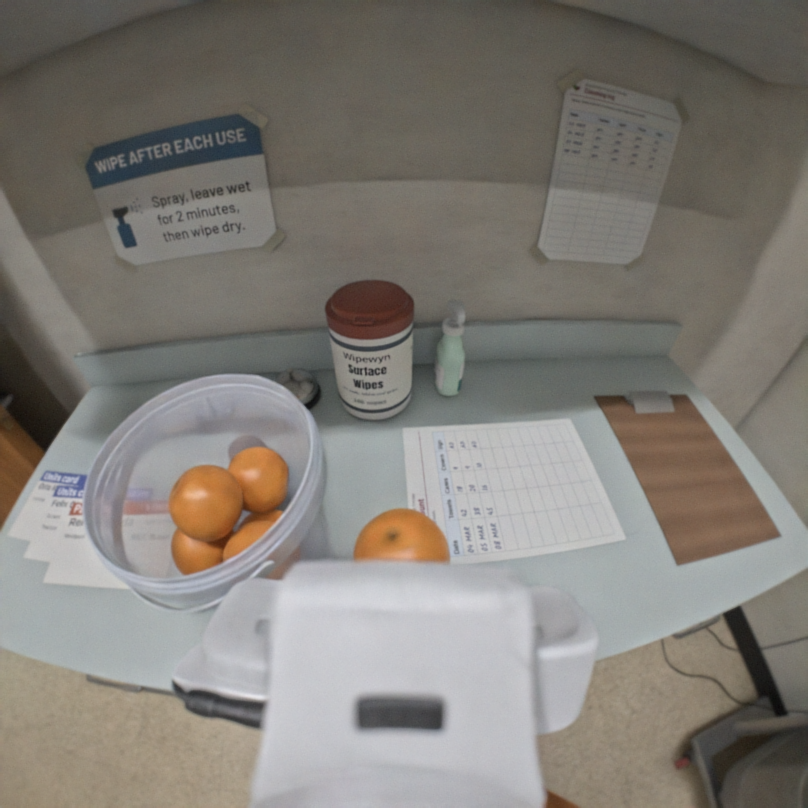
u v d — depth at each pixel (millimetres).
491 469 469
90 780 556
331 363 622
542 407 558
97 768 591
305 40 304
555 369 633
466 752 58
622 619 309
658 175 430
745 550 344
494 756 58
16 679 712
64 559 337
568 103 366
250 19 277
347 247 501
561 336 622
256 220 452
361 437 513
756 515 377
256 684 116
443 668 65
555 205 469
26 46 190
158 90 312
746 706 692
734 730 583
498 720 61
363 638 67
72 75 266
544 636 139
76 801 492
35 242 403
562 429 519
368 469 471
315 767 57
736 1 148
